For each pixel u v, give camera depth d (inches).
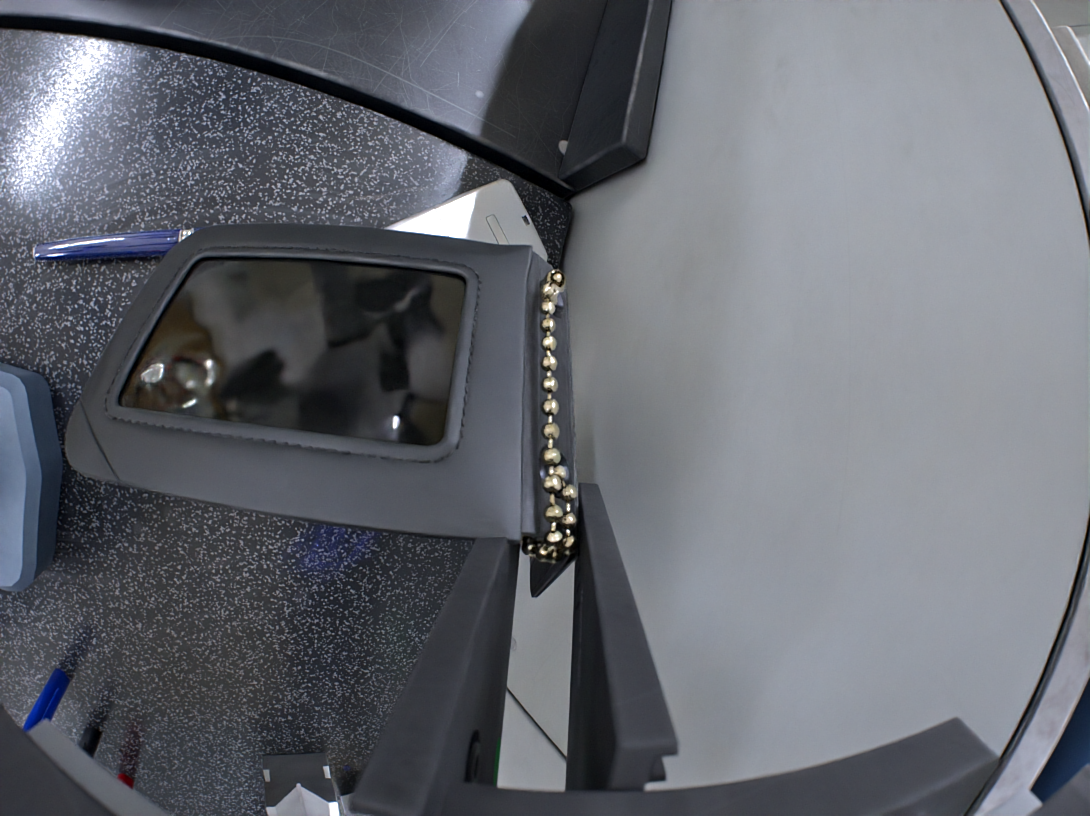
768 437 4.83
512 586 2.98
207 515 5.95
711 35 6.72
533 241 8.18
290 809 5.55
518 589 8.61
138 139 4.40
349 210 6.84
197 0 4.16
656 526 6.02
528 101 8.49
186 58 4.47
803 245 4.78
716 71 6.51
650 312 7.07
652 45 7.40
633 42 7.56
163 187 4.89
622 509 6.68
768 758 3.55
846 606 3.51
